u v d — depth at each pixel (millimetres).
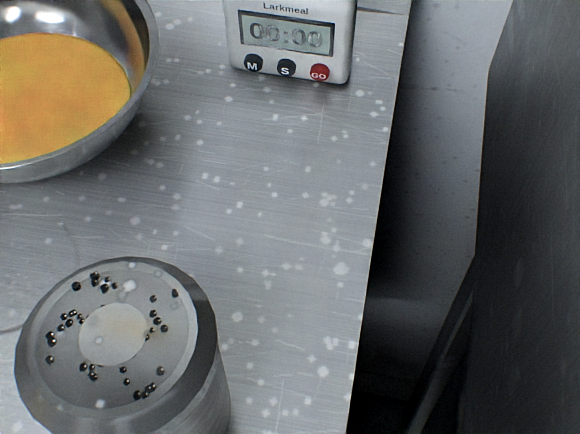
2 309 376
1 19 452
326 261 392
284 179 421
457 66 564
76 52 451
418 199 730
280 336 369
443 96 595
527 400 263
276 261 392
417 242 803
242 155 430
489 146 438
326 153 431
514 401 282
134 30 430
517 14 426
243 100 452
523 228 310
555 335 241
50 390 253
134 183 418
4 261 391
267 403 351
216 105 450
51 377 255
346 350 365
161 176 421
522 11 414
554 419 230
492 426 313
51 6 452
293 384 356
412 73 579
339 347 366
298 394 353
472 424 357
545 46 331
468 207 726
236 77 462
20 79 439
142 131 438
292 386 355
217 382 292
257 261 392
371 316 997
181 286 274
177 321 266
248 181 420
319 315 375
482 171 449
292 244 398
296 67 449
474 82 575
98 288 272
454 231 769
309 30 419
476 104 596
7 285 383
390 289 915
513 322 302
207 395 279
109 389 252
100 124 422
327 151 432
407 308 954
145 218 406
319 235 401
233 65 459
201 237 400
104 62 447
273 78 462
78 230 401
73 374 255
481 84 576
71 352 259
